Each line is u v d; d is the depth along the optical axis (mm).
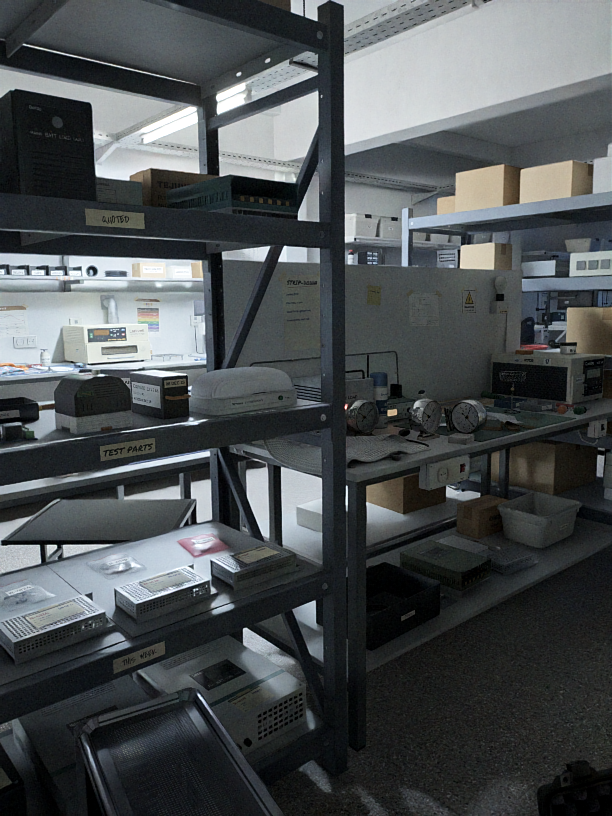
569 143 7388
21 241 1678
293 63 3101
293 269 2361
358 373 2630
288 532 3210
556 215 3648
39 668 1299
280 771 1701
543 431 2361
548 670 2348
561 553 2849
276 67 3208
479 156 7550
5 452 1178
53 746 1583
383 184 6416
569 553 2848
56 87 4601
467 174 3736
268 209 1572
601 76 3646
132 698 1772
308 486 4732
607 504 3292
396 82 4718
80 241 1782
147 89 1858
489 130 7138
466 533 3077
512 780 1813
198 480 4929
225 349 2210
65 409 1345
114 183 1658
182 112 3918
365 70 4928
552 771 1845
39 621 1383
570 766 1197
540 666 2374
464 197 3767
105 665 1348
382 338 2698
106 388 1357
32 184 1209
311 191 6169
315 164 1674
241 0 1387
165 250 1947
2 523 4010
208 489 4687
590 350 3218
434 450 2032
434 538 3048
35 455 1211
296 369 2419
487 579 2563
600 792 1206
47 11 1397
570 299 8164
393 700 2183
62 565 1811
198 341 5466
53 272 4437
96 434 1319
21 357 4568
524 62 3964
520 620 2716
